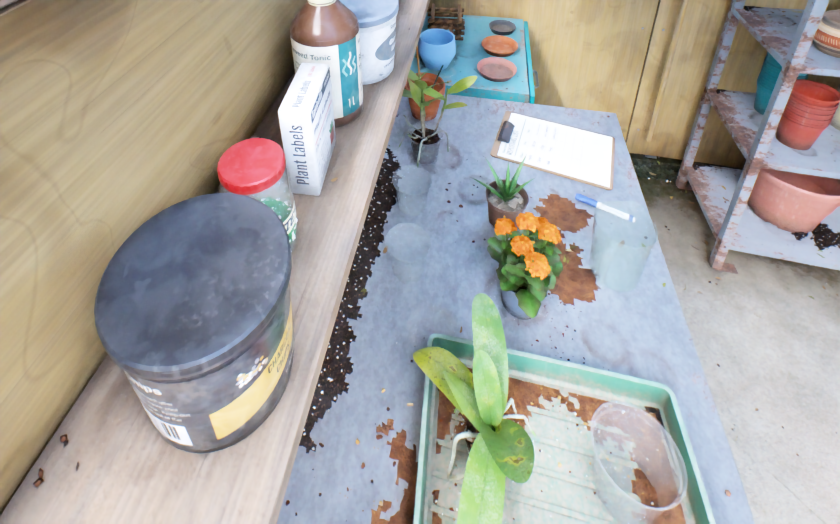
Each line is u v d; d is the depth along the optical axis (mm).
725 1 2003
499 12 2284
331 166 672
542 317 998
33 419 401
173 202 564
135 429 413
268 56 791
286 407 420
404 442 828
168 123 545
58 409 425
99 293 379
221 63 648
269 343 379
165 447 401
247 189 486
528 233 949
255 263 397
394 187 1325
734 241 1922
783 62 1598
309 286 516
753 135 1852
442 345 931
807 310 1820
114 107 462
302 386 434
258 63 757
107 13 445
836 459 1442
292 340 439
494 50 1918
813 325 1774
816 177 2004
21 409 389
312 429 851
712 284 1916
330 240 566
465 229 1194
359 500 769
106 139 454
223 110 662
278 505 374
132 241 420
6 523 368
